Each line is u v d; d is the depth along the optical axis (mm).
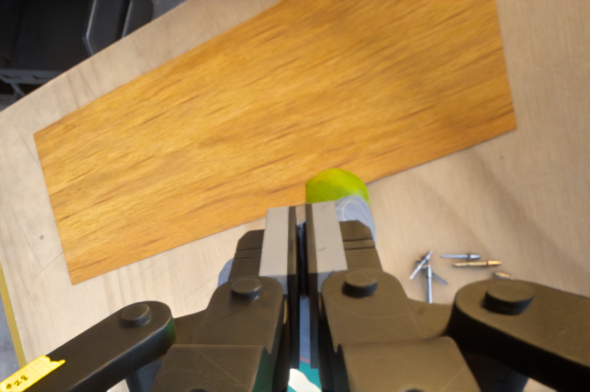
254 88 448
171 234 511
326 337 62
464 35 371
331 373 70
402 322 53
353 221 88
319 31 414
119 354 66
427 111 389
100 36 979
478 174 382
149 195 514
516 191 373
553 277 372
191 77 472
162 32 478
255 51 441
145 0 1098
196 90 473
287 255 77
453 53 376
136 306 73
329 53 414
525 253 377
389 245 423
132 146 513
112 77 510
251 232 98
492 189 380
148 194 514
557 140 358
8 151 583
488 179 380
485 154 378
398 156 405
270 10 429
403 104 396
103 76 514
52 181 561
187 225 502
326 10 409
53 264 580
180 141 489
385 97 401
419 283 417
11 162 583
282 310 66
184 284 516
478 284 54
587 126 350
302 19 419
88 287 565
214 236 494
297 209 454
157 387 50
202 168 485
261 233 96
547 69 355
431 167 397
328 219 83
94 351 69
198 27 461
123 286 546
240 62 449
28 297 603
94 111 524
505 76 364
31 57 1151
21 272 602
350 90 412
